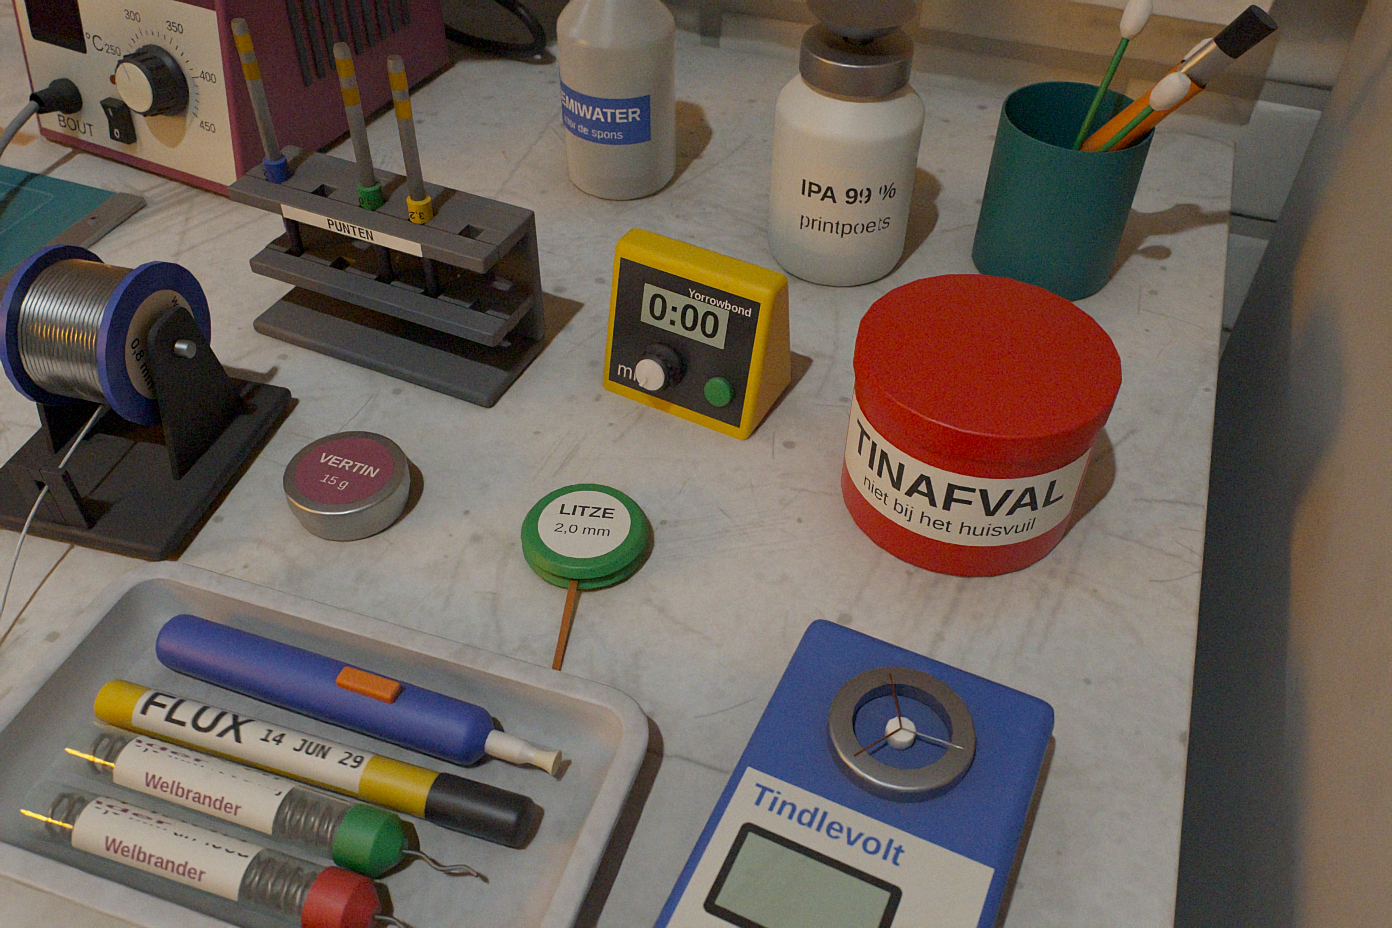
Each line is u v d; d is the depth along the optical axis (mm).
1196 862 430
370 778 310
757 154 580
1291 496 434
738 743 338
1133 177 464
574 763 328
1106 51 598
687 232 529
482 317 431
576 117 523
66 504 373
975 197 555
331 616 346
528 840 311
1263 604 433
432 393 446
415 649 338
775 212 495
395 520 398
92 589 374
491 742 320
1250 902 354
